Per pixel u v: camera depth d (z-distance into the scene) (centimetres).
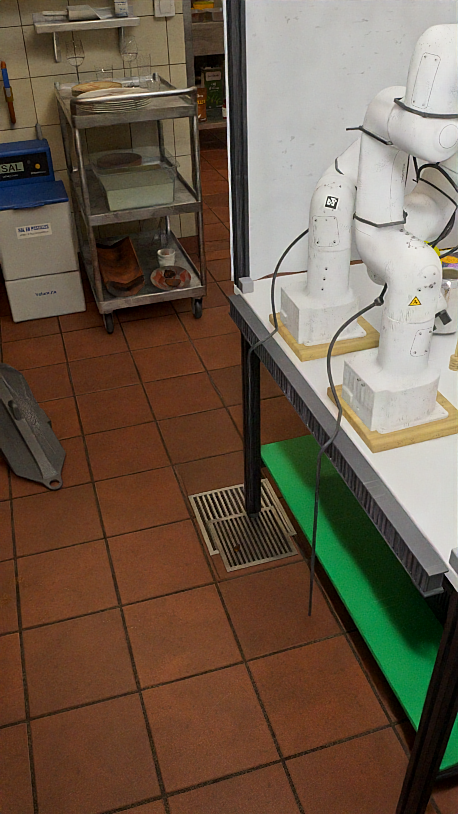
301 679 156.0
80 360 273.4
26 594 178.3
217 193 435.5
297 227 158.3
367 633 138.3
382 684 154.2
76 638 166.8
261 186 150.3
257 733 145.7
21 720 149.7
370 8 136.9
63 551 190.3
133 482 213.1
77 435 233.6
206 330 290.1
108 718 149.4
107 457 223.5
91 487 211.8
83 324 297.8
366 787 135.4
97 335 289.5
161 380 259.7
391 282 101.4
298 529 194.7
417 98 85.6
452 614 93.0
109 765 140.7
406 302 101.0
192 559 186.7
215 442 228.2
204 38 472.0
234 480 212.5
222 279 330.6
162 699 152.9
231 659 160.9
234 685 155.3
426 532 94.4
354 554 155.7
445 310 126.9
